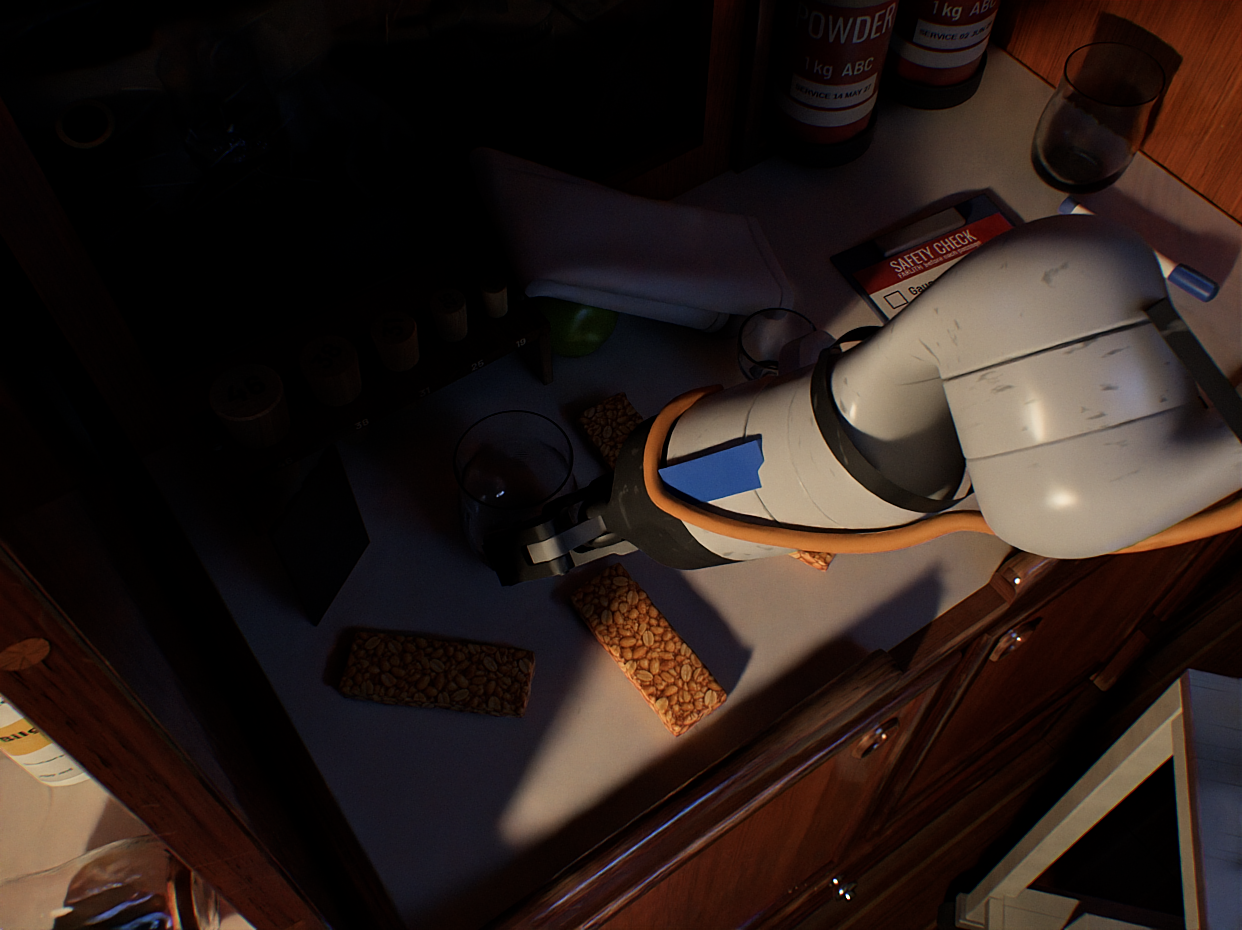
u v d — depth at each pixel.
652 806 0.700
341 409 0.805
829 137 0.982
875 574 0.818
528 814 0.725
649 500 0.511
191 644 0.651
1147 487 0.344
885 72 1.039
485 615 0.798
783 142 0.996
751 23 0.905
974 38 0.994
